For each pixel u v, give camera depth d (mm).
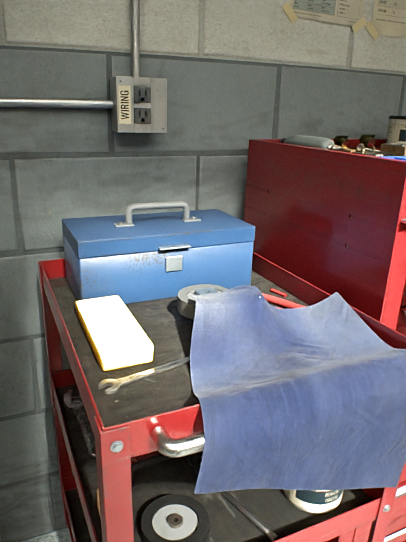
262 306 704
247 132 1093
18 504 1164
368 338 692
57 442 1046
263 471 494
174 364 633
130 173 1007
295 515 721
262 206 1040
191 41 971
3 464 1110
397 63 1204
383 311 751
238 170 1114
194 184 1078
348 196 787
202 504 737
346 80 1158
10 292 985
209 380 604
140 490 760
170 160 1035
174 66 974
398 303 759
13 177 916
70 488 1132
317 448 523
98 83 924
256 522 697
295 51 1075
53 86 892
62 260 940
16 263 970
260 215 1052
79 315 749
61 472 1109
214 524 701
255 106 1080
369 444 552
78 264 776
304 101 1127
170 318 782
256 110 1084
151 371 616
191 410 491
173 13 937
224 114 1054
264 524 703
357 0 1096
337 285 839
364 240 765
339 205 810
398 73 1218
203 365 630
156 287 847
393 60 1196
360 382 551
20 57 852
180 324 761
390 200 706
